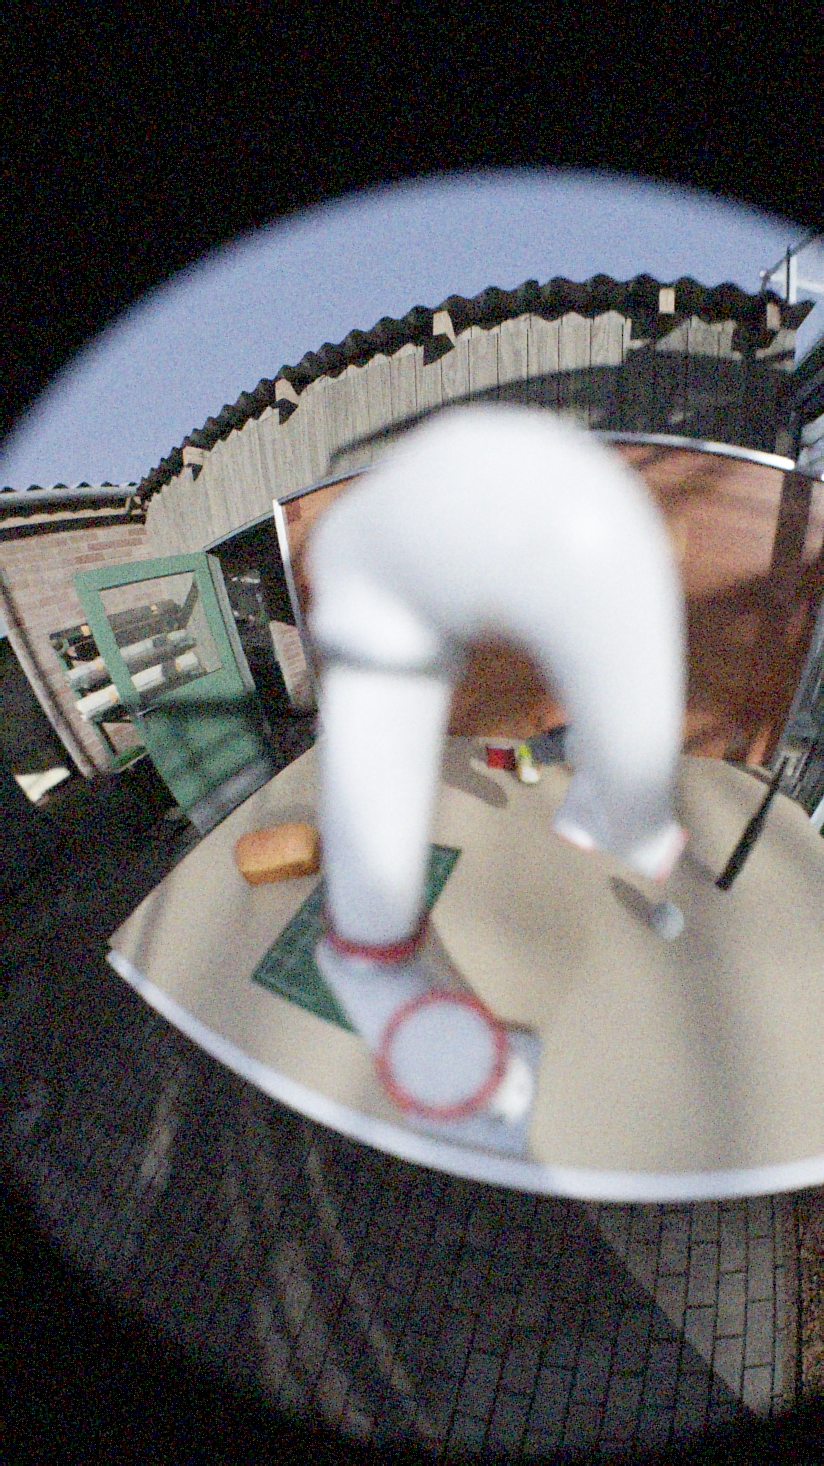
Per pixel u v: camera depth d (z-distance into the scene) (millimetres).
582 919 607
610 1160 295
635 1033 434
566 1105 356
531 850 755
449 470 86
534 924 600
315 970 498
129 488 890
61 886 1375
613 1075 386
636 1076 382
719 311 445
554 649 143
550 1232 574
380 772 209
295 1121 764
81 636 1022
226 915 570
